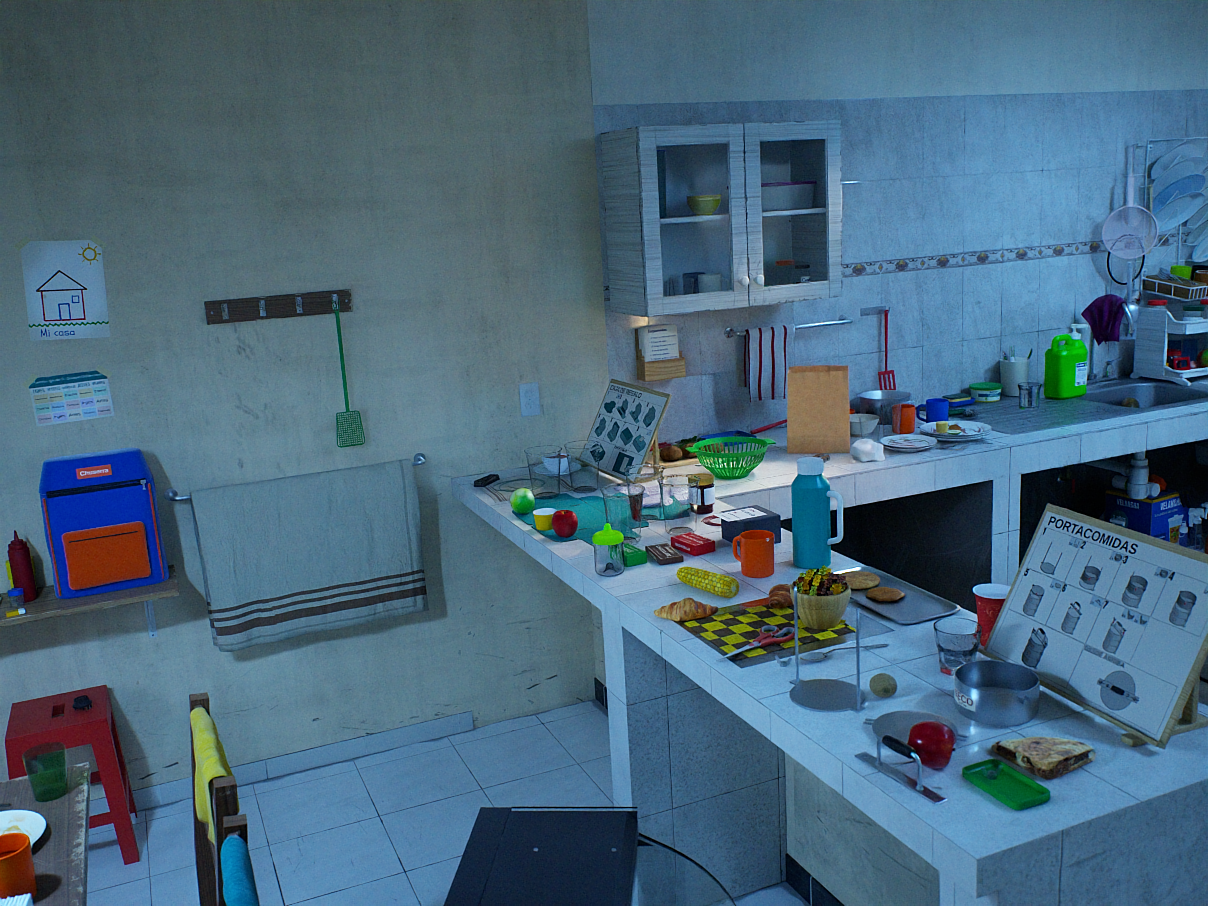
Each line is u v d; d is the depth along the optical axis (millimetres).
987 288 4537
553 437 3897
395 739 3853
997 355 4619
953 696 1964
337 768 3743
